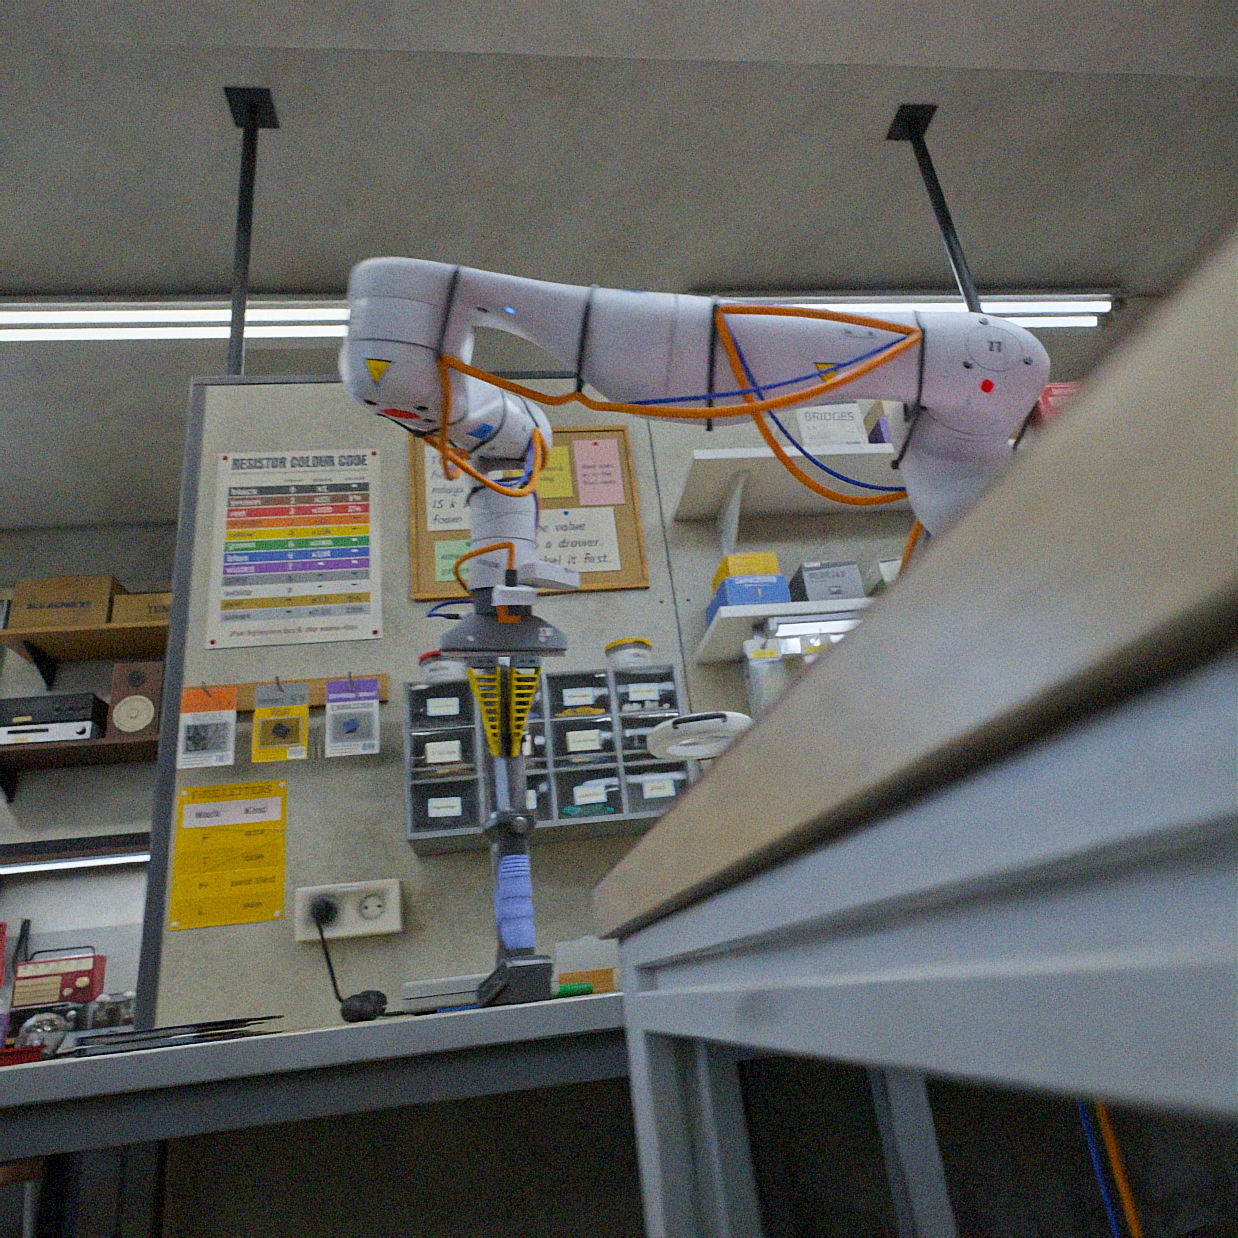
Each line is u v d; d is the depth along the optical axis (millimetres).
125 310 2573
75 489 3443
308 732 1506
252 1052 746
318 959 1370
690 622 1666
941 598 137
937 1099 1387
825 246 2713
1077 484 106
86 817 3242
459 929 1409
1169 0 1858
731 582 1501
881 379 621
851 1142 1350
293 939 1377
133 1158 1183
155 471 3393
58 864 2939
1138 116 2404
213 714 1459
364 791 1478
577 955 1413
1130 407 97
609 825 1378
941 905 182
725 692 1618
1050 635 112
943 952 182
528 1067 794
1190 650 101
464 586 957
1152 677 110
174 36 1701
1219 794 100
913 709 147
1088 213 2709
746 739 236
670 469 1797
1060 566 110
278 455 1709
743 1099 1318
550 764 1366
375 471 1719
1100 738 118
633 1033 496
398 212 2423
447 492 1710
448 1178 1275
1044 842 131
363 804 1469
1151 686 110
